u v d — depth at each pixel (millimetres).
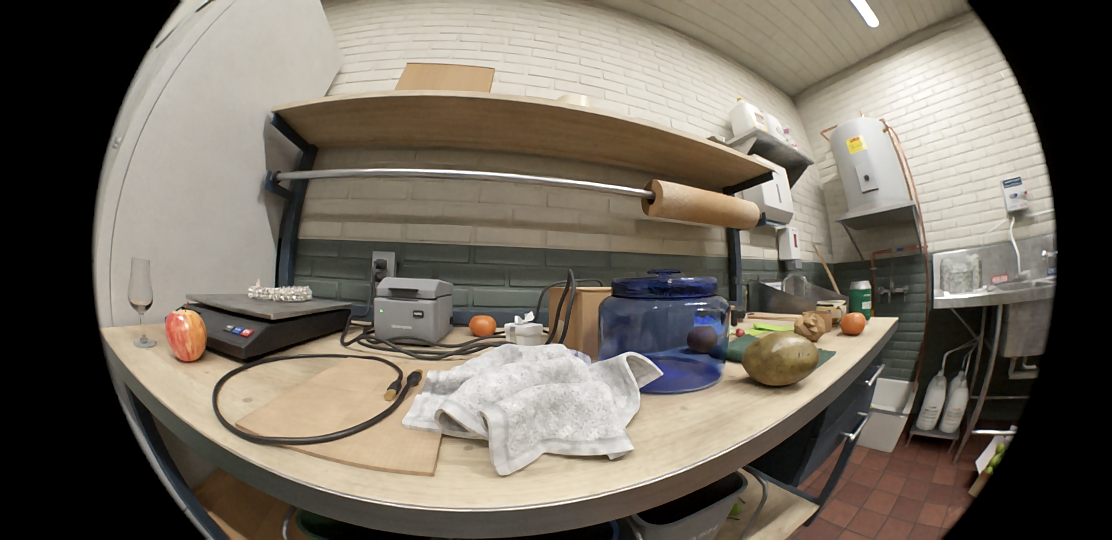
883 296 1052
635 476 128
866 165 889
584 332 427
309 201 618
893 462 348
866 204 923
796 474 266
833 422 291
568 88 941
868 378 364
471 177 620
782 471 297
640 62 1088
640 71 1076
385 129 614
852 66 975
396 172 559
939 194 602
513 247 818
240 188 334
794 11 773
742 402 218
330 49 503
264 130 369
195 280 192
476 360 302
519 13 924
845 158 1042
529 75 902
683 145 766
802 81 1411
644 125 673
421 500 87
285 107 370
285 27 236
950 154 445
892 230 1001
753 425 168
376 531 260
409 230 722
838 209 1434
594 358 429
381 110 522
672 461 141
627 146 802
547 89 917
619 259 915
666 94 1100
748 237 1138
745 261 1113
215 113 164
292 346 277
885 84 766
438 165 771
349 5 638
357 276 657
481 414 142
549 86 916
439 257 743
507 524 92
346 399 177
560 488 118
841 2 492
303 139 537
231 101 200
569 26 1000
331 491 64
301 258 595
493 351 314
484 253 785
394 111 539
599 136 747
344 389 196
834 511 321
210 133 173
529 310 791
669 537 248
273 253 514
